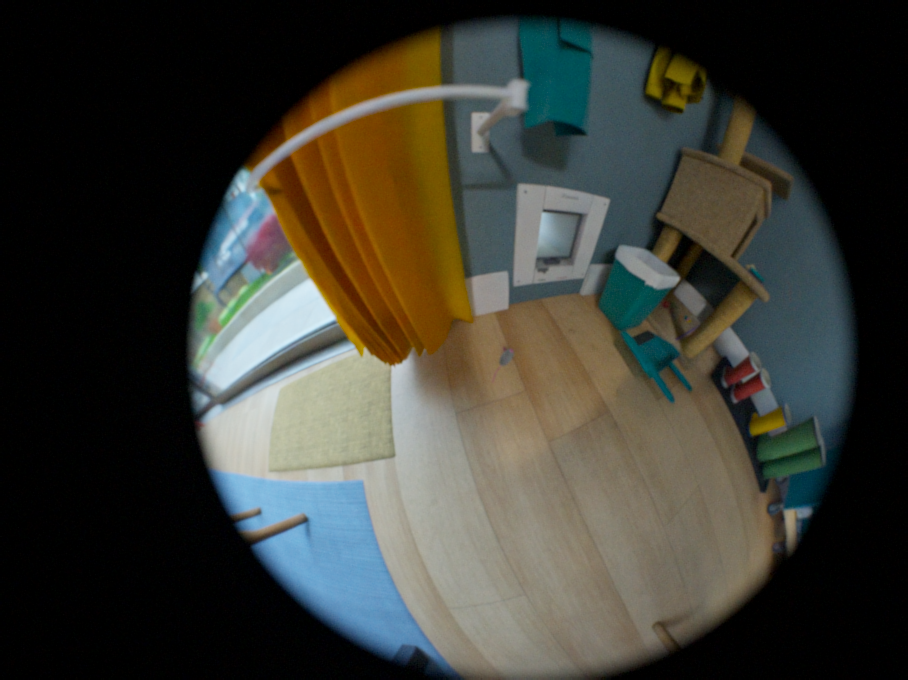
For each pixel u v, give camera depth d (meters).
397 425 0.347
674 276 0.388
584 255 0.527
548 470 0.329
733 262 0.238
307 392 0.324
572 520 0.262
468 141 0.180
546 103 0.097
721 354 0.596
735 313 0.293
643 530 0.228
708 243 0.291
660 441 0.365
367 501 0.221
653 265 0.491
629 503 0.276
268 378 0.283
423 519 0.233
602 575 0.168
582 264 0.559
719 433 0.360
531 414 0.403
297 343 0.342
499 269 0.484
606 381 0.469
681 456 0.333
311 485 0.176
